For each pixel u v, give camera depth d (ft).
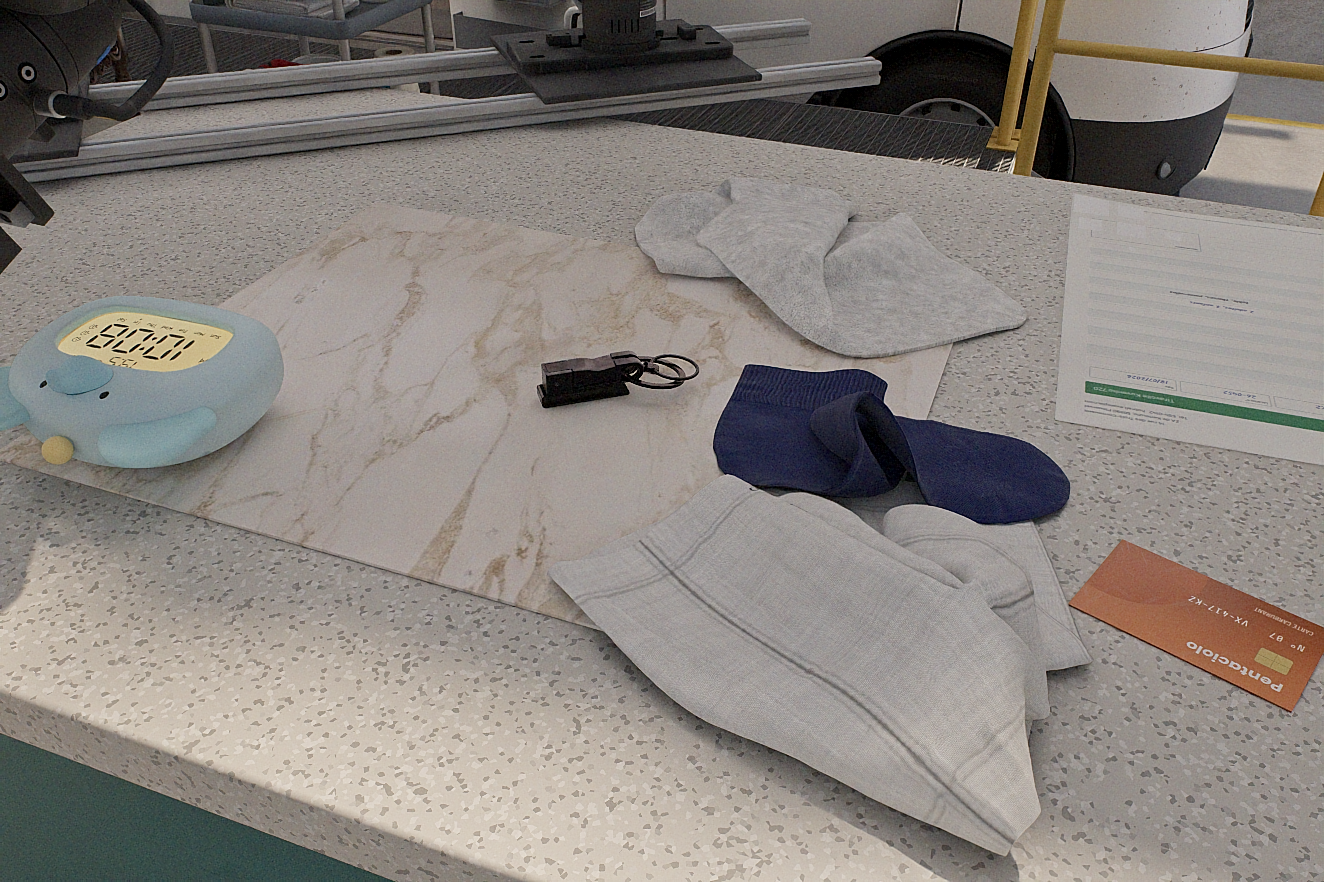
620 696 1.352
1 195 1.474
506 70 3.363
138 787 1.446
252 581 1.516
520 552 1.560
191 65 13.556
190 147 2.735
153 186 2.644
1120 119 12.247
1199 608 1.481
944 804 1.152
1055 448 1.785
